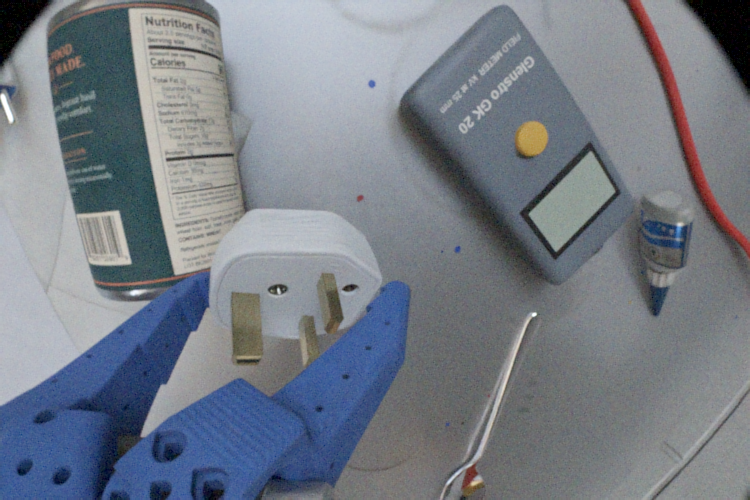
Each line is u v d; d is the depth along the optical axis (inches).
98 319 7.63
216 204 5.35
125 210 4.68
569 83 7.59
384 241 8.12
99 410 3.05
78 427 2.22
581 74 7.56
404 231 8.12
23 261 6.92
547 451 11.23
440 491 11.01
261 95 6.78
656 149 8.44
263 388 8.85
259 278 4.22
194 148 4.91
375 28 6.69
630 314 9.98
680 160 8.65
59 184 6.62
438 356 9.35
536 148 6.77
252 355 3.91
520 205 7.27
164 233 4.92
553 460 11.44
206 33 4.79
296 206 7.57
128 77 4.19
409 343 9.09
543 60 6.41
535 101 6.63
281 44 6.53
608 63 7.56
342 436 2.96
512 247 8.68
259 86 6.72
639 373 10.84
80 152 4.44
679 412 11.92
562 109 6.75
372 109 7.19
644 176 8.63
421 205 7.99
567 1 6.98
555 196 7.28
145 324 3.84
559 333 9.75
